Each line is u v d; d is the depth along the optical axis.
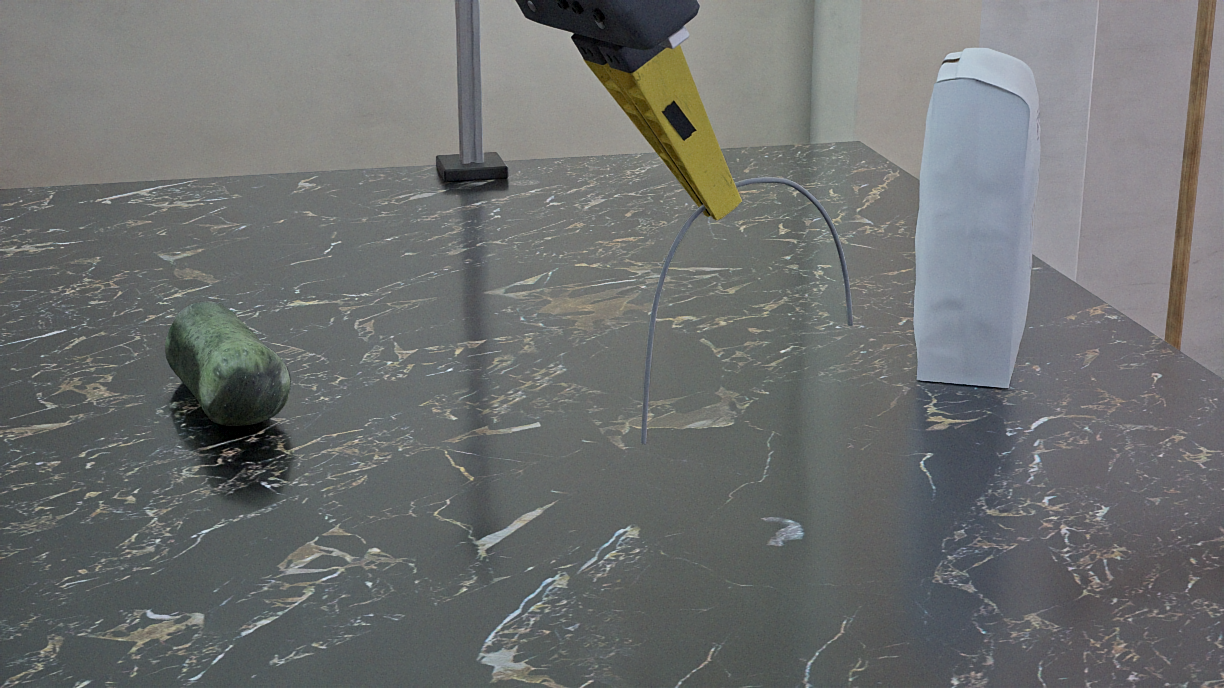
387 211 1.660
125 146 2.350
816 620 0.941
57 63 2.298
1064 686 0.880
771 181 0.888
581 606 0.956
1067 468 1.121
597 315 1.390
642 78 0.820
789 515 1.059
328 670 0.895
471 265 1.508
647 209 1.665
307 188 1.735
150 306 1.411
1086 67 2.466
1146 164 2.717
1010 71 1.217
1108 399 1.228
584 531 1.040
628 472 1.116
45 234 1.594
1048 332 1.353
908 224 1.619
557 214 1.650
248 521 1.053
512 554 1.013
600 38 0.807
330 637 0.926
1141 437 1.166
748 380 1.262
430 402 1.224
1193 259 2.788
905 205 1.676
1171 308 2.670
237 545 1.024
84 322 1.377
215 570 0.995
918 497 1.082
